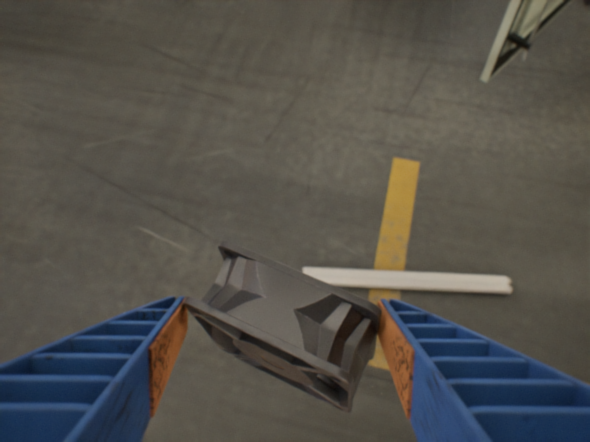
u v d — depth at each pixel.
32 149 1.631
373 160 1.582
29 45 1.889
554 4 1.530
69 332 1.313
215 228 1.466
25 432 0.095
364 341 0.166
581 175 1.538
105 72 1.808
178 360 1.270
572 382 0.110
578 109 1.674
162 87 1.764
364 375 1.242
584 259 1.393
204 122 1.677
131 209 1.506
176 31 1.915
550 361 1.251
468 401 0.109
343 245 1.429
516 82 1.744
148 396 0.128
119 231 1.467
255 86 1.758
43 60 1.846
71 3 2.013
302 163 1.582
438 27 1.898
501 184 1.526
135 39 1.896
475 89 1.731
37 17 1.972
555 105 1.686
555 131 1.628
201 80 1.779
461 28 1.893
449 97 1.714
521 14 1.372
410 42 1.859
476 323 1.305
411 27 1.901
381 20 1.925
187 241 1.446
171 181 1.556
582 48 1.824
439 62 1.802
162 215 1.493
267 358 0.179
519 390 0.109
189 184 1.549
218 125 1.669
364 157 1.589
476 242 1.426
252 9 1.974
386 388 1.225
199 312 0.167
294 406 1.208
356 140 1.625
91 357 0.119
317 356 0.152
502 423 0.097
